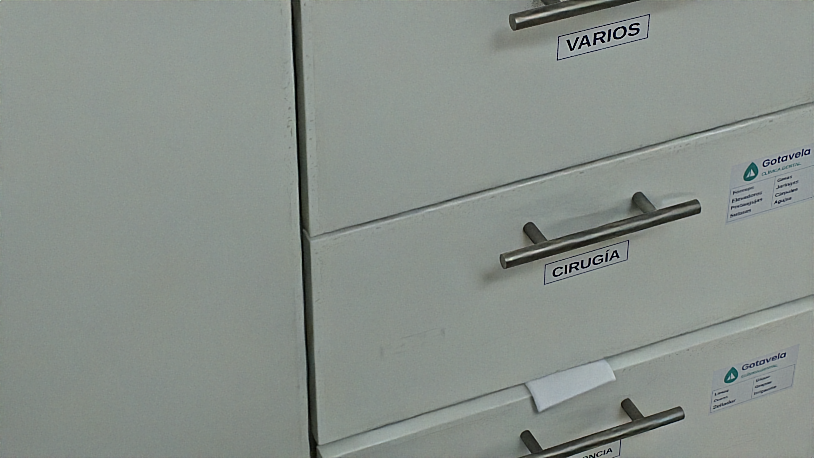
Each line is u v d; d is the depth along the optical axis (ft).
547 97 4.685
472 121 4.630
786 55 4.941
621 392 5.387
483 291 4.984
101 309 4.494
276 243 4.598
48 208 4.265
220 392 4.805
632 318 5.286
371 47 4.376
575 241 4.850
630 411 5.376
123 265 4.445
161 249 4.464
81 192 4.277
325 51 4.329
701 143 4.999
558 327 5.183
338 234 4.666
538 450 5.249
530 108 4.683
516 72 4.598
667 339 5.417
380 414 5.092
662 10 4.676
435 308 4.947
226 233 4.516
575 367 5.304
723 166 5.084
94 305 4.478
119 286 4.476
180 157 4.333
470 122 4.630
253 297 4.667
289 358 4.836
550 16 4.385
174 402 4.761
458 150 4.666
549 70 4.638
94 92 4.139
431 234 4.790
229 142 4.366
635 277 5.194
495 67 4.562
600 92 4.748
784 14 4.854
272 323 4.743
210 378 4.764
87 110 4.158
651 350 5.381
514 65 4.583
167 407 4.761
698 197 5.113
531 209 4.884
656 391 5.448
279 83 4.328
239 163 4.412
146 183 4.336
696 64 4.828
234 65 4.248
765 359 5.566
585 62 4.671
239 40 4.215
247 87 4.298
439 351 5.046
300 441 5.026
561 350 5.241
